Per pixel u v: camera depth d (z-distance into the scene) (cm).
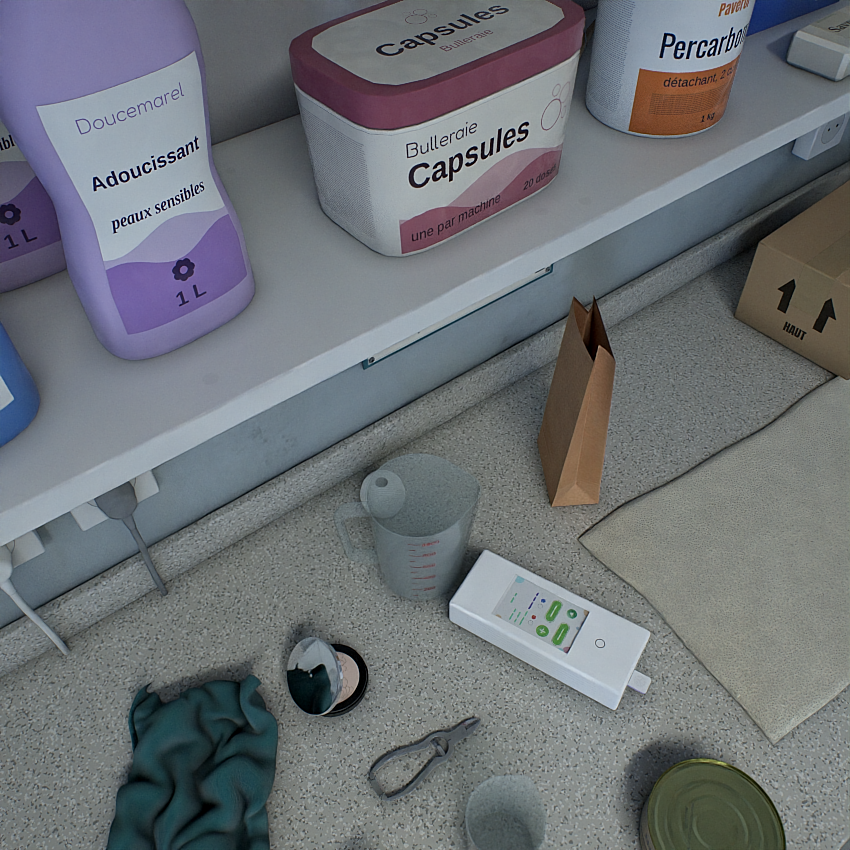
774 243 112.4
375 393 99.6
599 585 93.2
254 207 59.5
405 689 85.5
